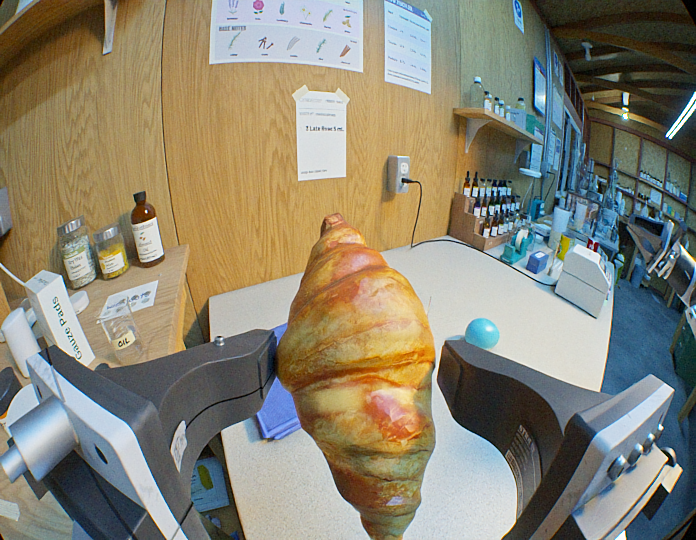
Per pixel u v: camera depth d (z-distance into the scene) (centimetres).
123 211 41.0
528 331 46.2
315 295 9.1
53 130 23.3
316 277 9.7
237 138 50.2
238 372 6.8
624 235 210.9
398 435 6.5
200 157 47.3
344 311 7.7
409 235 89.6
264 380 7.8
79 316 25.2
